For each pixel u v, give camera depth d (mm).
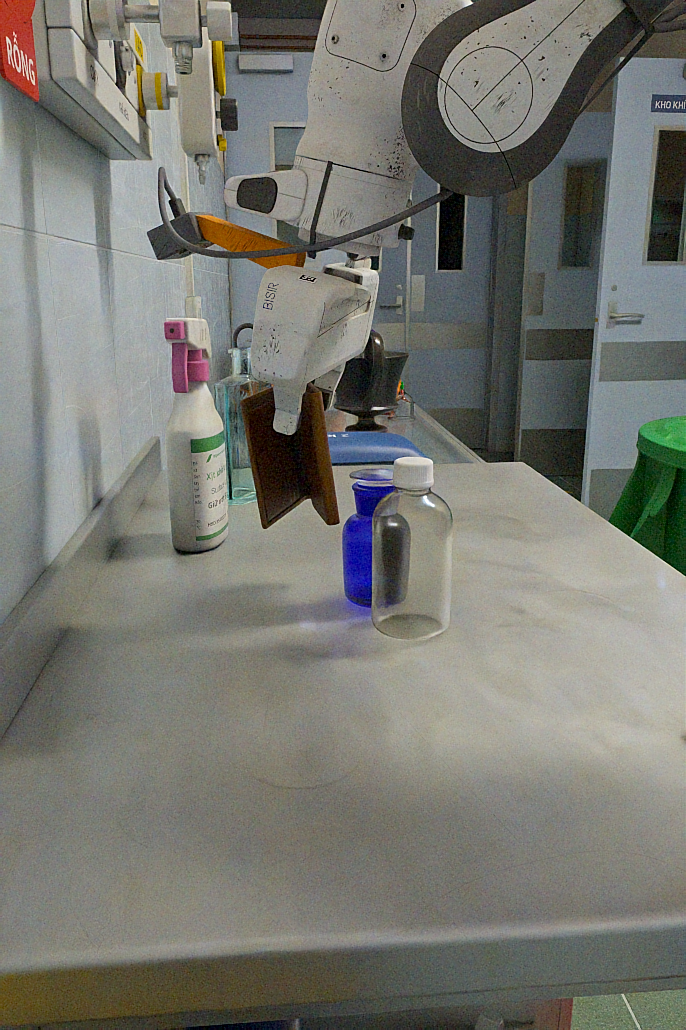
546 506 991
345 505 1000
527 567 778
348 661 586
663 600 696
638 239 3638
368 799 429
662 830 403
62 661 589
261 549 836
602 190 4643
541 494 1048
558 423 5005
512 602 693
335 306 601
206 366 808
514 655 594
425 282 5599
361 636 628
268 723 504
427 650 603
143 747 478
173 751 474
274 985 339
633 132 3510
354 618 662
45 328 656
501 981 348
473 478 1136
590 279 4776
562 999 1004
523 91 447
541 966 348
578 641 617
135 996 335
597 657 590
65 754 472
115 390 937
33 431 615
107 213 920
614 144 3515
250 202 591
